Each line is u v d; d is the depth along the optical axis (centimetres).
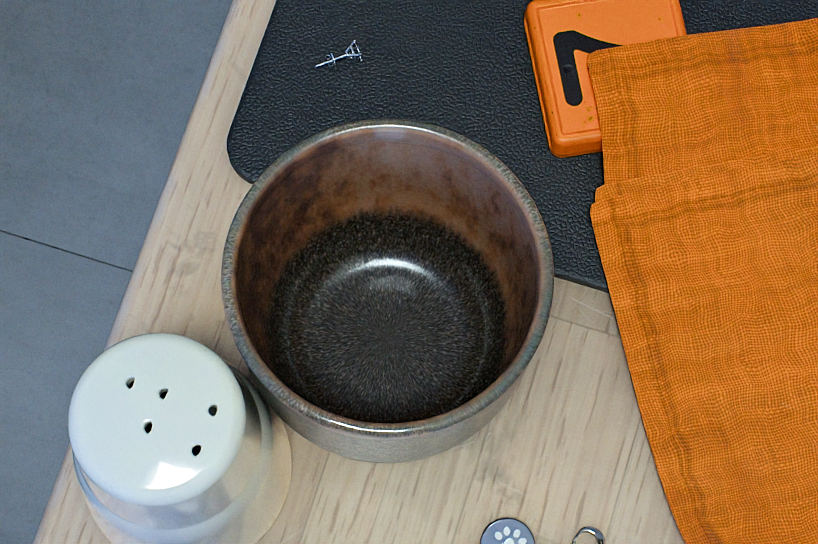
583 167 56.4
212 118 57.1
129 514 47.8
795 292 55.0
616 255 55.2
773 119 56.4
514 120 56.8
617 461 54.6
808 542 53.6
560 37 56.1
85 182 135.0
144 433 46.2
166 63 137.4
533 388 55.1
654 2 56.4
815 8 57.9
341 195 52.6
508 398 50.9
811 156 56.1
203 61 137.5
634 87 55.1
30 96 136.6
